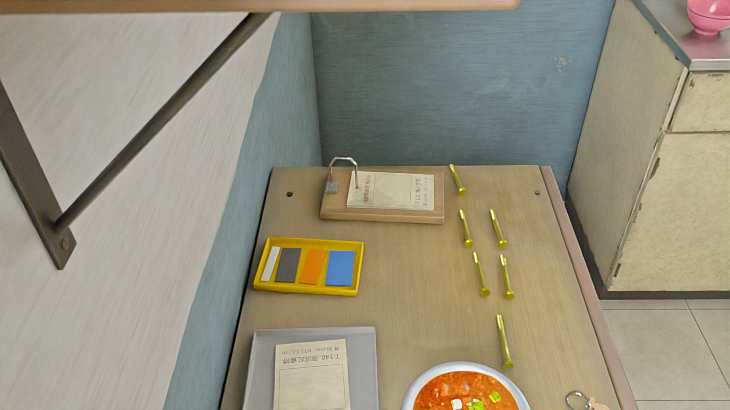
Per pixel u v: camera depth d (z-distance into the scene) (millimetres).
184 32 608
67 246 367
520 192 1014
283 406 709
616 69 1644
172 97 298
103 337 427
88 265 406
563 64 1808
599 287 1793
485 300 836
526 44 1767
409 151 2024
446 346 779
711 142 1383
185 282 607
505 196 1006
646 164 1463
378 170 1040
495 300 836
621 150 1614
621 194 1615
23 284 332
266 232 949
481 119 1938
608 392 725
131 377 474
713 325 1728
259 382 740
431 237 934
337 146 2014
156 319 528
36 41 346
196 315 642
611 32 1678
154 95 526
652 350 1667
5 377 315
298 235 943
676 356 1651
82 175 398
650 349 1670
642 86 1482
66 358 376
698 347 1672
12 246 322
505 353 757
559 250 908
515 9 1698
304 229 953
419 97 1887
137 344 486
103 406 426
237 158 831
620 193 1622
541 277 867
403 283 863
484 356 766
